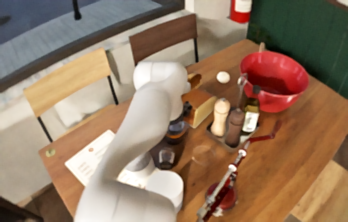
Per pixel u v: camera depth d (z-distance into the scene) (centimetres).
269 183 79.4
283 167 83.3
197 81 98.8
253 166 84.3
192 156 87.9
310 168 82.2
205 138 93.2
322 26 157.8
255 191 77.7
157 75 49.7
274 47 203.4
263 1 187.7
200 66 123.0
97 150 89.7
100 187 26.4
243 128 92.3
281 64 105.8
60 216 144.1
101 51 128.0
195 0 160.0
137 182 81.0
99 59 129.4
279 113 101.1
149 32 141.6
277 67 107.3
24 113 121.6
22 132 126.3
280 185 78.5
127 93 167.5
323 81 179.5
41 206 147.9
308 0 155.9
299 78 99.7
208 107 97.3
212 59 127.1
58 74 117.9
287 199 74.7
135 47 139.0
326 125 95.8
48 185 159.6
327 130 93.9
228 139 87.9
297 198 74.6
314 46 171.7
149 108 39.8
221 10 182.6
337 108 102.5
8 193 138.3
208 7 171.7
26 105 120.2
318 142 89.9
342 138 90.6
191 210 74.1
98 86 148.0
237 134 85.5
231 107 100.3
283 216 70.7
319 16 155.6
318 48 169.7
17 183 140.3
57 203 150.5
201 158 87.3
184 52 182.3
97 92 150.0
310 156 85.7
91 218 23.9
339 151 174.0
